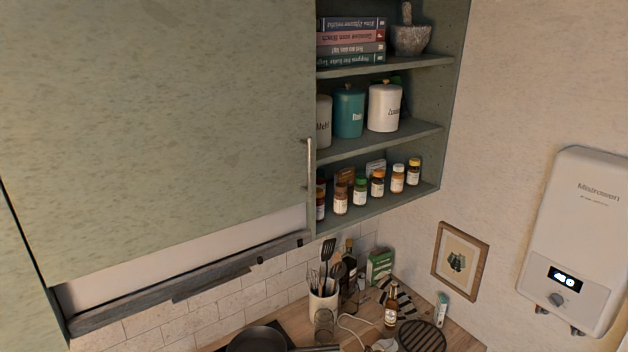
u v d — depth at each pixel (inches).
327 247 60.55
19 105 20.94
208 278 34.41
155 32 23.60
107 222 26.10
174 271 32.98
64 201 24.02
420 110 51.59
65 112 22.32
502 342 50.67
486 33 41.98
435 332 54.39
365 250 67.76
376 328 55.90
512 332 48.91
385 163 54.56
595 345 40.37
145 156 26.00
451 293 56.43
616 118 33.81
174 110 26.03
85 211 24.99
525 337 47.44
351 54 37.47
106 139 24.15
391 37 45.04
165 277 32.66
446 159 51.00
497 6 40.24
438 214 54.70
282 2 27.85
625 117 33.24
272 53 28.86
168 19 23.76
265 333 53.76
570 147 36.11
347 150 40.48
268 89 29.78
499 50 41.21
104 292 29.86
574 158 34.10
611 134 34.42
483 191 47.32
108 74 22.91
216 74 26.86
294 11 28.68
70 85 21.98
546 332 44.82
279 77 29.98
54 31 20.67
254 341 53.18
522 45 39.05
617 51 32.58
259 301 56.26
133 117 24.63
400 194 50.25
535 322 45.73
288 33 29.05
